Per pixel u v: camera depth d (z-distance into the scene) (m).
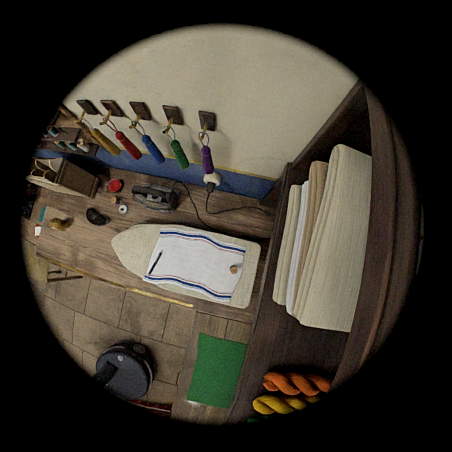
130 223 0.863
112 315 1.611
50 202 0.878
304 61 0.212
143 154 0.669
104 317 1.607
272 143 0.431
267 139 0.421
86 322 1.596
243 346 0.786
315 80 0.238
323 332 0.413
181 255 0.772
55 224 0.765
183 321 1.610
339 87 0.235
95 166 0.904
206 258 0.769
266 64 0.236
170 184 0.889
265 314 0.420
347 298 0.232
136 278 0.828
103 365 1.302
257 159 0.524
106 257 0.841
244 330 0.798
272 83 0.267
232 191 0.869
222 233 0.857
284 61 0.223
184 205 0.875
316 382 0.360
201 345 0.786
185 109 0.378
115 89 0.341
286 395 0.375
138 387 1.280
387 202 0.127
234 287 0.753
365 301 0.128
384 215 0.129
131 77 0.304
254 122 0.373
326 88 0.246
